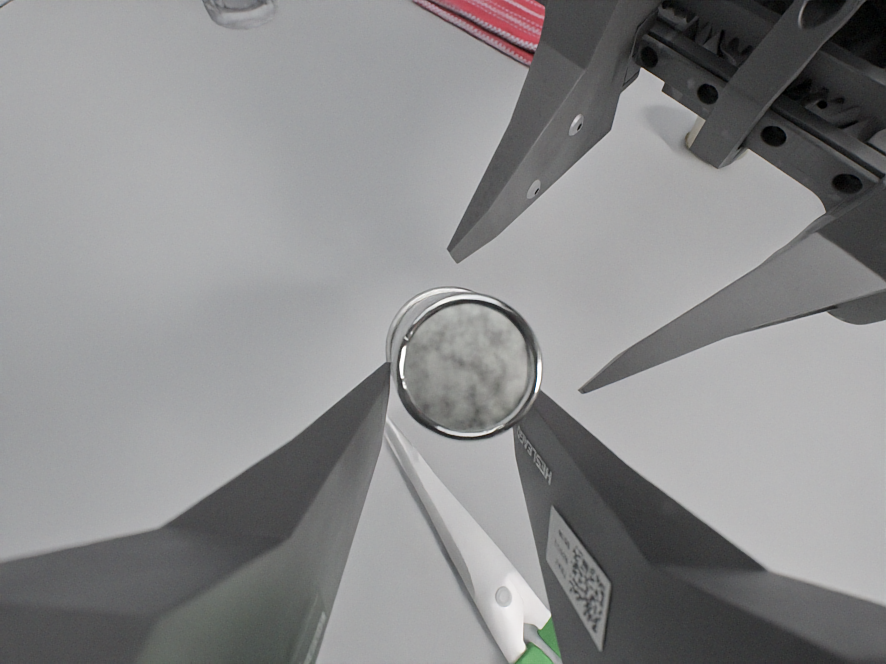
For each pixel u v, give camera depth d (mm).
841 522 191
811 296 73
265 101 276
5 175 237
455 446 193
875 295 91
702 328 81
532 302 227
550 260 240
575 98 98
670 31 100
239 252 227
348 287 223
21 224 224
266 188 246
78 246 221
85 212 230
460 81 299
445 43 316
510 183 101
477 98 292
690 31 102
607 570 56
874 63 80
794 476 198
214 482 179
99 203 233
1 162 240
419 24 324
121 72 278
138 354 199
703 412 208
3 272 212
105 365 196
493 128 281
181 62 286
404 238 238
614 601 54
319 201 245
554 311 226
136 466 179
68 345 198
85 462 178
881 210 66
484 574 167
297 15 317
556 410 83
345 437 67
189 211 235
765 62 80
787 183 281
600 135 132
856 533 189
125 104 266
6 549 162
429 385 68
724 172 281
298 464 59
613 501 58
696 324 81
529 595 167
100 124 258
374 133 271
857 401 217
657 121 297
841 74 78
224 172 249
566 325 223
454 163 265
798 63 77
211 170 249
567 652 67
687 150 287
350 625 161
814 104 91
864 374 224
